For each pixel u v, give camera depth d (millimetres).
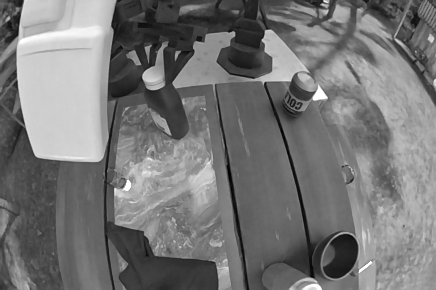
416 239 776
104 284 273
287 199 374
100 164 408
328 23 2384
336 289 262
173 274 282
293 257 315
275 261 314
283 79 608
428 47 2113
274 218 357
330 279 224
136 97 502
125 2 157
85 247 310
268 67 622
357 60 1871
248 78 604
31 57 71
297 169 405
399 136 1315
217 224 353
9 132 1130
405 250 765
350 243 270
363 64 1844
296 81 376
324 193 376
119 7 153
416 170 1124
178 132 407
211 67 629
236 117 467
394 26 4446
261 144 433
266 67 622
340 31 2278
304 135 445
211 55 663
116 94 553
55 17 68
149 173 400
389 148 1250
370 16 3710
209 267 295
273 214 361
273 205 369
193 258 320
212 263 302
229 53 607
